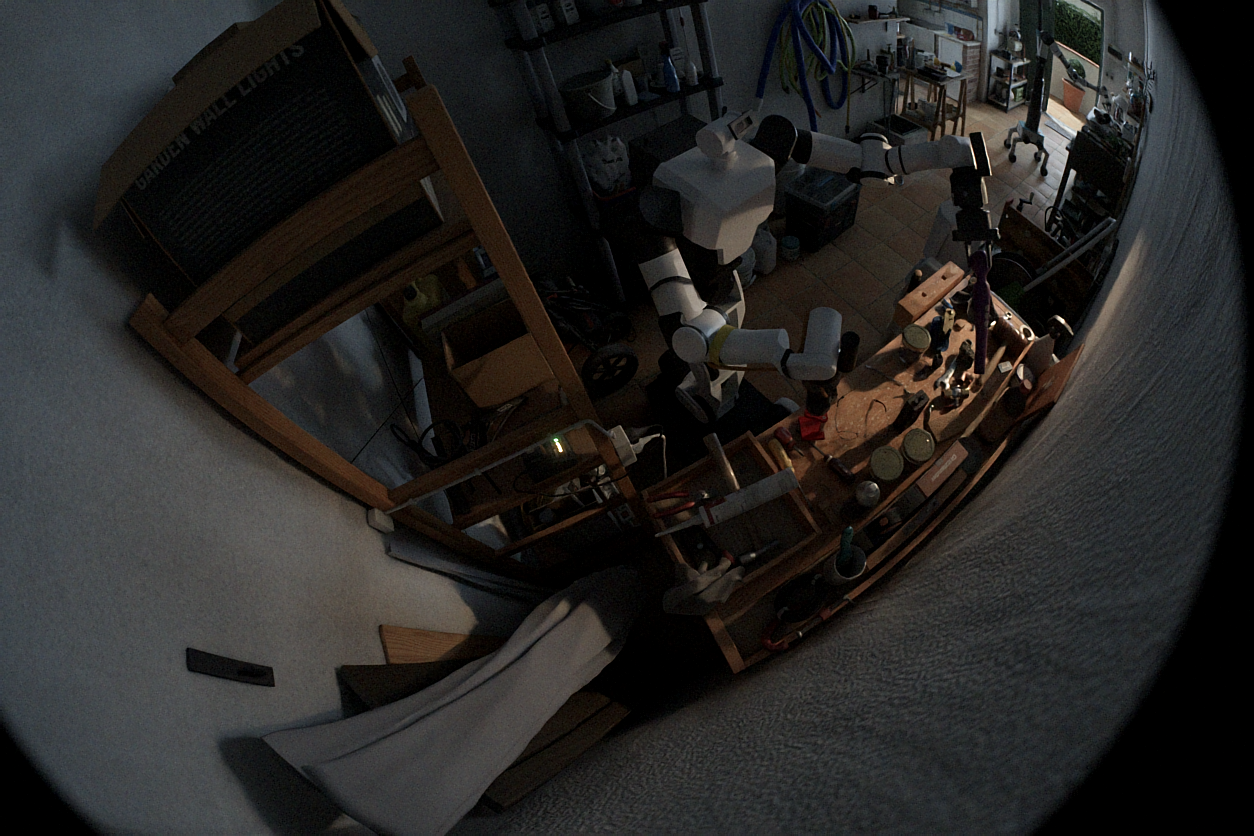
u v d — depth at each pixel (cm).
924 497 61.7
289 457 63.3
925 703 12.9
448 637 72.8
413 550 87.2
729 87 222.4
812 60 214.0
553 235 254.5
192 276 42.4
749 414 173.0
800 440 92.9
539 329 62.7
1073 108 233.7
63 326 24.7
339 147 42.2
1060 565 11.4
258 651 33.8
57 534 15.7
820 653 48.4
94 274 31.5
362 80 38.3
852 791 9.2
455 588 94.2
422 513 90.7
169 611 25.3
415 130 88.3
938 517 67.0
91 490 22.8
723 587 71.5
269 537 48.6
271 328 52.7
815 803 10.1
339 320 54.2
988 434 71.1
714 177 81.0
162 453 36.2
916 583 46.5
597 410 219.2
